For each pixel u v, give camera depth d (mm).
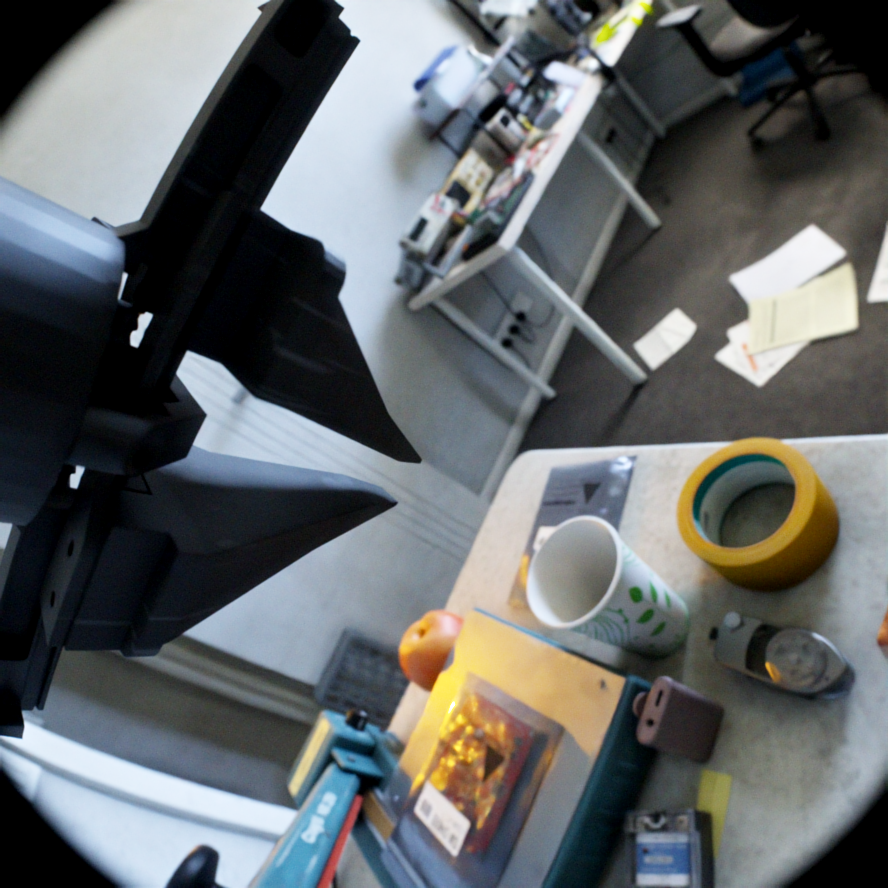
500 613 514
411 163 1890
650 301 1904
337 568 1541
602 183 2471
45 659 99
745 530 353
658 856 252
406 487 1678
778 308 1353
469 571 598
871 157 1327
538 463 609
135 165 1383
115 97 1344
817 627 278
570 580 367
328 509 127
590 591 374
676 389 1535
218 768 1429
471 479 1968
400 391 1823
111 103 1339
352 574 1565
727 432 1294
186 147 80
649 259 2076
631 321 1934
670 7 1994
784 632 271
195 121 82
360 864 456
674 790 289
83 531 79
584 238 2373
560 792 287
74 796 473
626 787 291
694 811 256
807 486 286
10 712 93
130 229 79
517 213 1340
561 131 1485
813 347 1205
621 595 295
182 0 1437
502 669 386
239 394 1354
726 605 334
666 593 334
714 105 2366
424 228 1544
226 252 85
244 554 98
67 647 82
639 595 306
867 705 232
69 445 65
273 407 1463
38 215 63
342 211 1735
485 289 2047
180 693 1393
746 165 1863
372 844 388
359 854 465
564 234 2303
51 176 1257
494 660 398
